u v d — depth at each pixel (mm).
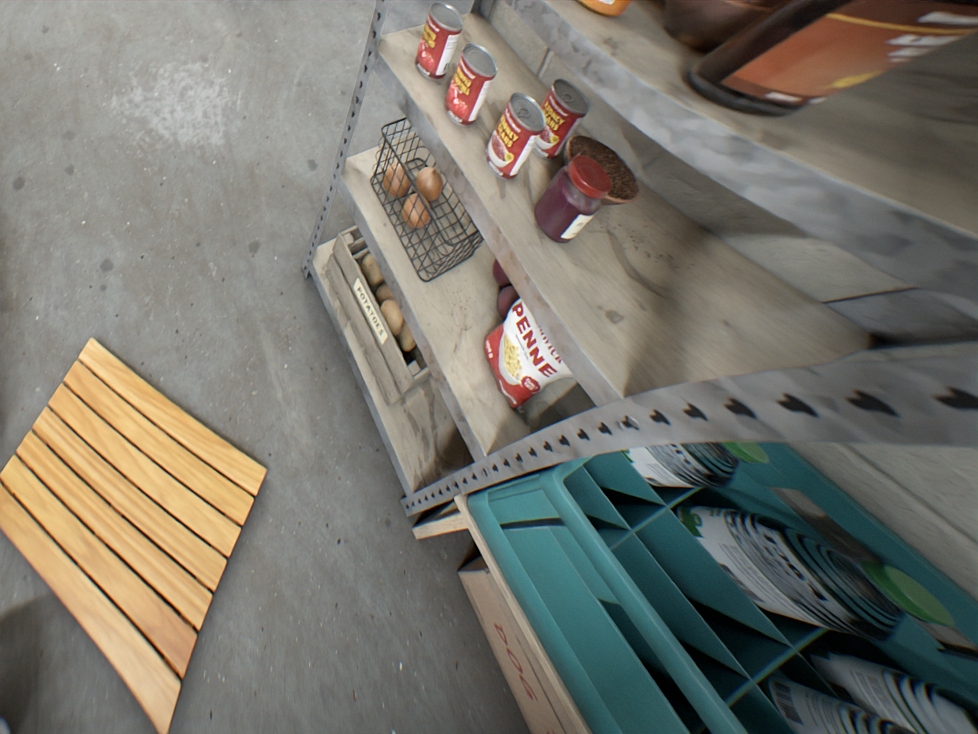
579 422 526
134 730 759
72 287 1409
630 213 646
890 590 551
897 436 340
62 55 2114
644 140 681
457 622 850
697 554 659
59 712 771
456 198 1078
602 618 549
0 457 1065
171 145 1785
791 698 583
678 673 491
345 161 1162
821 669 611
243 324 1341
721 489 684
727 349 518
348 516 983
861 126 368
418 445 1006
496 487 685
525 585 647
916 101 391
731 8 403
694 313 543
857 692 589
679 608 626
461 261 959
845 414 353
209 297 1398
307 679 798
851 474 593
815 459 610
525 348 703
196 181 1679
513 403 735
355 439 1107
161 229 1552
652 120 405
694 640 623
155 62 2086
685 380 491
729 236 616
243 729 761
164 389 1216
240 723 764
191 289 1415
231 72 2049
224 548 926
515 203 666
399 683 798
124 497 1000
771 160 348
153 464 1056
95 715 769
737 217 606
